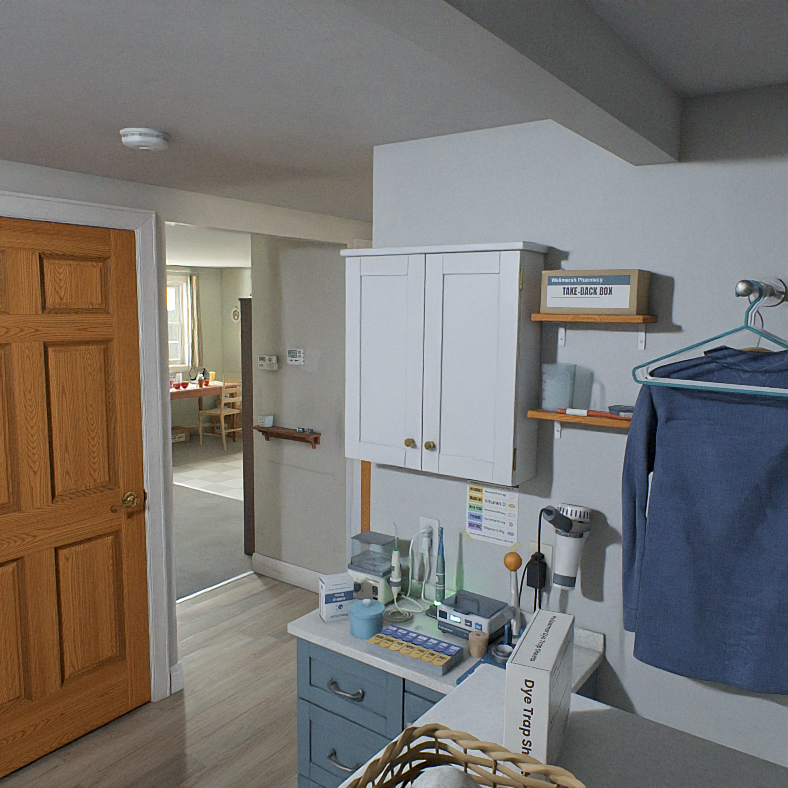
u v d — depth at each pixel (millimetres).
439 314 1863
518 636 1915
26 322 2497
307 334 4135
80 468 2721
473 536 2038
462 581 2079
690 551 1540
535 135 1810
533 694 584
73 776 2596
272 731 2885
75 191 2601
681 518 1539
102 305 2742
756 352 1453
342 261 3925
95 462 2771
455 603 1911
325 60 1376
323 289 4028
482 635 1810
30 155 2310
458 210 1964
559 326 1818
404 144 2048
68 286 2619
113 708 2927
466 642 1877
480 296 1793
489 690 757
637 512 1581
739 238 1555
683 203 1616
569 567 1749
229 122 1857
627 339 1723
